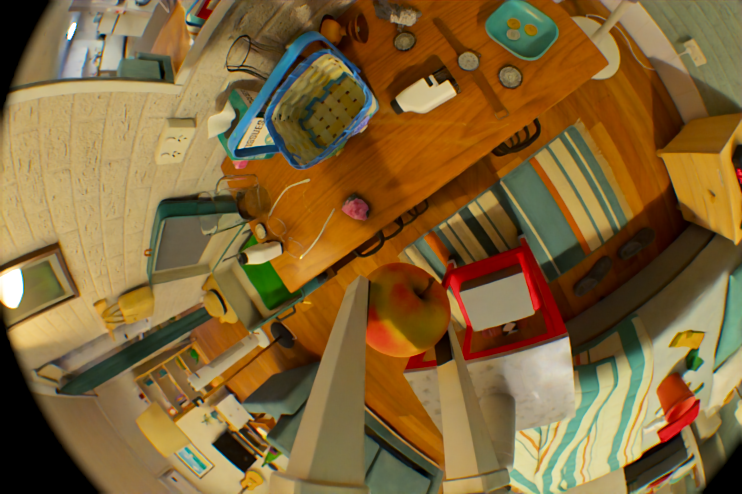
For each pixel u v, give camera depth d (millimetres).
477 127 413
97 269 410
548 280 1176
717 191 427
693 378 437
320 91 447
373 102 392
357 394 82
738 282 290
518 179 1139
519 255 994
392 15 377
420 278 155
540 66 353
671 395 415
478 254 1270
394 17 380
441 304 143
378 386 1702
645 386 523
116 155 292
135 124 293
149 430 508
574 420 654
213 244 929
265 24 358
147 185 446
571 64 332
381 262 1461
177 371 2437
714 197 451
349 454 58
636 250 948
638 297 785
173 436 610
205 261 1004
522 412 468
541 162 1087
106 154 263
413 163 461
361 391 84
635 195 942
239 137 286
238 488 1690
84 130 176
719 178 393
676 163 674
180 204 587
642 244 902
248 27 335
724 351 297
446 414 115
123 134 279
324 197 534
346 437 64
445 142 436
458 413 110
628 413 573
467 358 508
